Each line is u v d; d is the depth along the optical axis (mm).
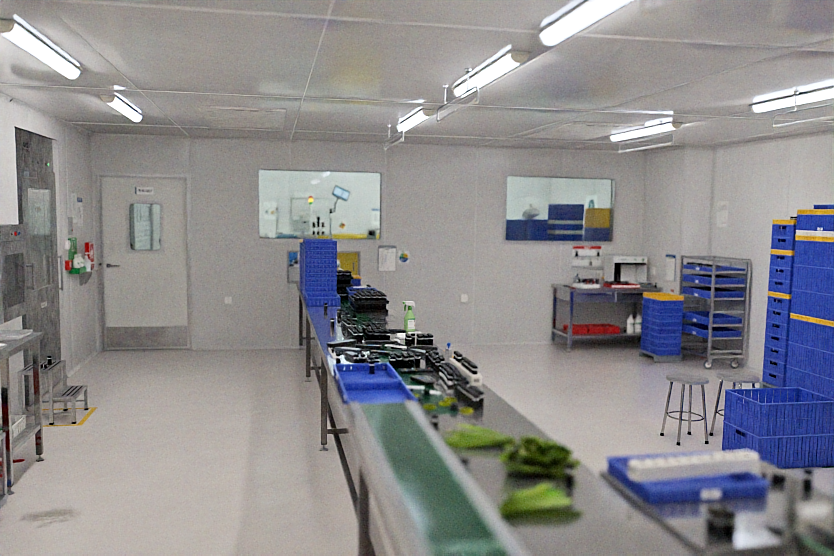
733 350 8100
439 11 3017
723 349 8441
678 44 3529
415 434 2562
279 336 8882
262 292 8789
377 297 6251
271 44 3667
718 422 5994
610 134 7502
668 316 8384
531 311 9463
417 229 9069
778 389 5279
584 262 9527
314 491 4380
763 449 4861
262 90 5086
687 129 6972
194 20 3225
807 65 3968
